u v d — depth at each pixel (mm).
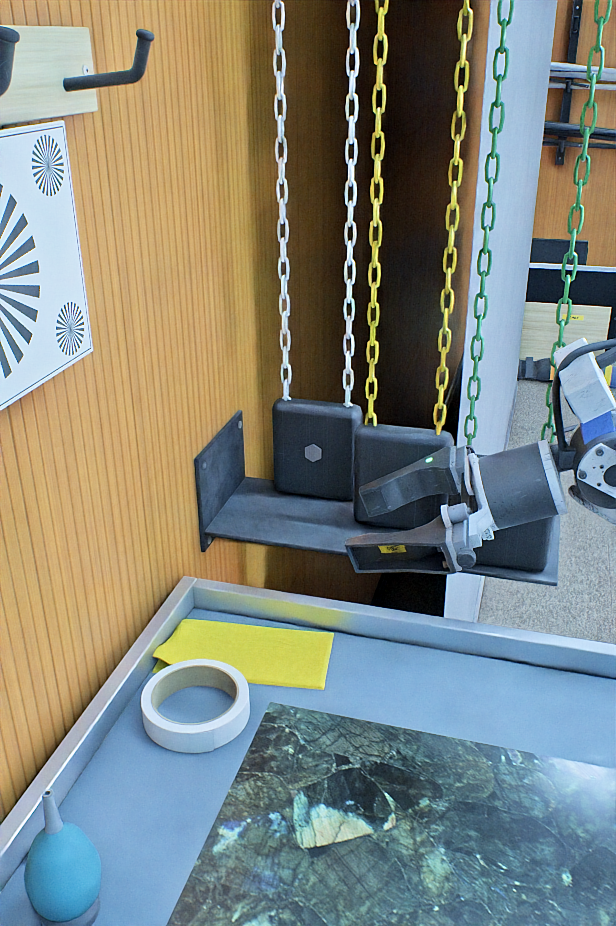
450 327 3576
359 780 729
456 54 2792
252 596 929
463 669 858
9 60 461
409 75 2039
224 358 1063
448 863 655
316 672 852
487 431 1856
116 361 793
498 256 1523
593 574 2601
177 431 948
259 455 1246
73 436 734
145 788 725
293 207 1267
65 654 764
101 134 722
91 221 722
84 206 709
